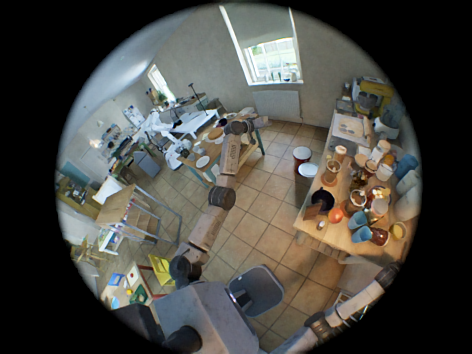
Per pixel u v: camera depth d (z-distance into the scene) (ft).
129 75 8.890
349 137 2.477
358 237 1.241
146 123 7.149
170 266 1.177
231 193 1.746
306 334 0.748
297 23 2.930
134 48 4.621
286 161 6.459
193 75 9.165
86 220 8.220
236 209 5.830
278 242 4.411
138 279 3.338
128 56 5.091
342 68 3.595
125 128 14.396
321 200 1.994
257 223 5.132
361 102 2.659
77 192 8.671
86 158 11.628
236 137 1.770
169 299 0.841
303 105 6.760
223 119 5.578
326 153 2.538
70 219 6.372
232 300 1.168
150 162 9.497
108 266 6.056
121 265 5.802
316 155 6.030
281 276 3.642
